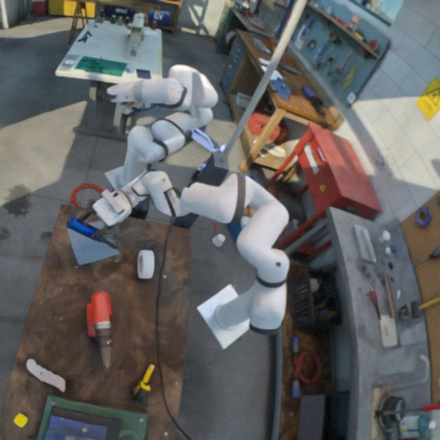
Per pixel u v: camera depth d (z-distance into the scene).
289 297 1.678
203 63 3.879
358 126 1.488
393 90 1.047
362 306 0.931
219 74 3.713
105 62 2.159
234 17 3.590
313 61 2.000
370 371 0.764
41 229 2.150
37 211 2.236
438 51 0.537
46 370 0.859
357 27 1.249
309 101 1.900
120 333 0.948
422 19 0.566
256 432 1.370
